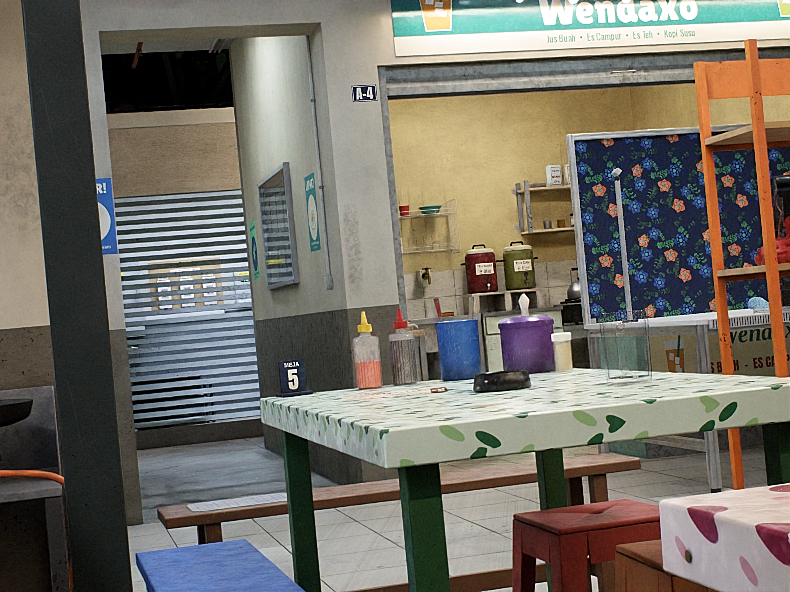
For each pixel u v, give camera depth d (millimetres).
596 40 7378
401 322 3091
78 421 1455
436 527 1971
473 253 10416
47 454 3436
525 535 2907
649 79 7489
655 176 7404
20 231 3459
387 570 4928
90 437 1457
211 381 11467
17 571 3433
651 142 7404
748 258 7523
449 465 8077
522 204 10761
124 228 14242
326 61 7032
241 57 9775
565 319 10418
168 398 11705
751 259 7527
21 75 3471
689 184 7451
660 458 7483
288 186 8284
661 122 10496
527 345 3074
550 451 3154
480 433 1954
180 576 2643
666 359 7556
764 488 1054
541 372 3078
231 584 2511
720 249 4122
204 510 3569
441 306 10583
